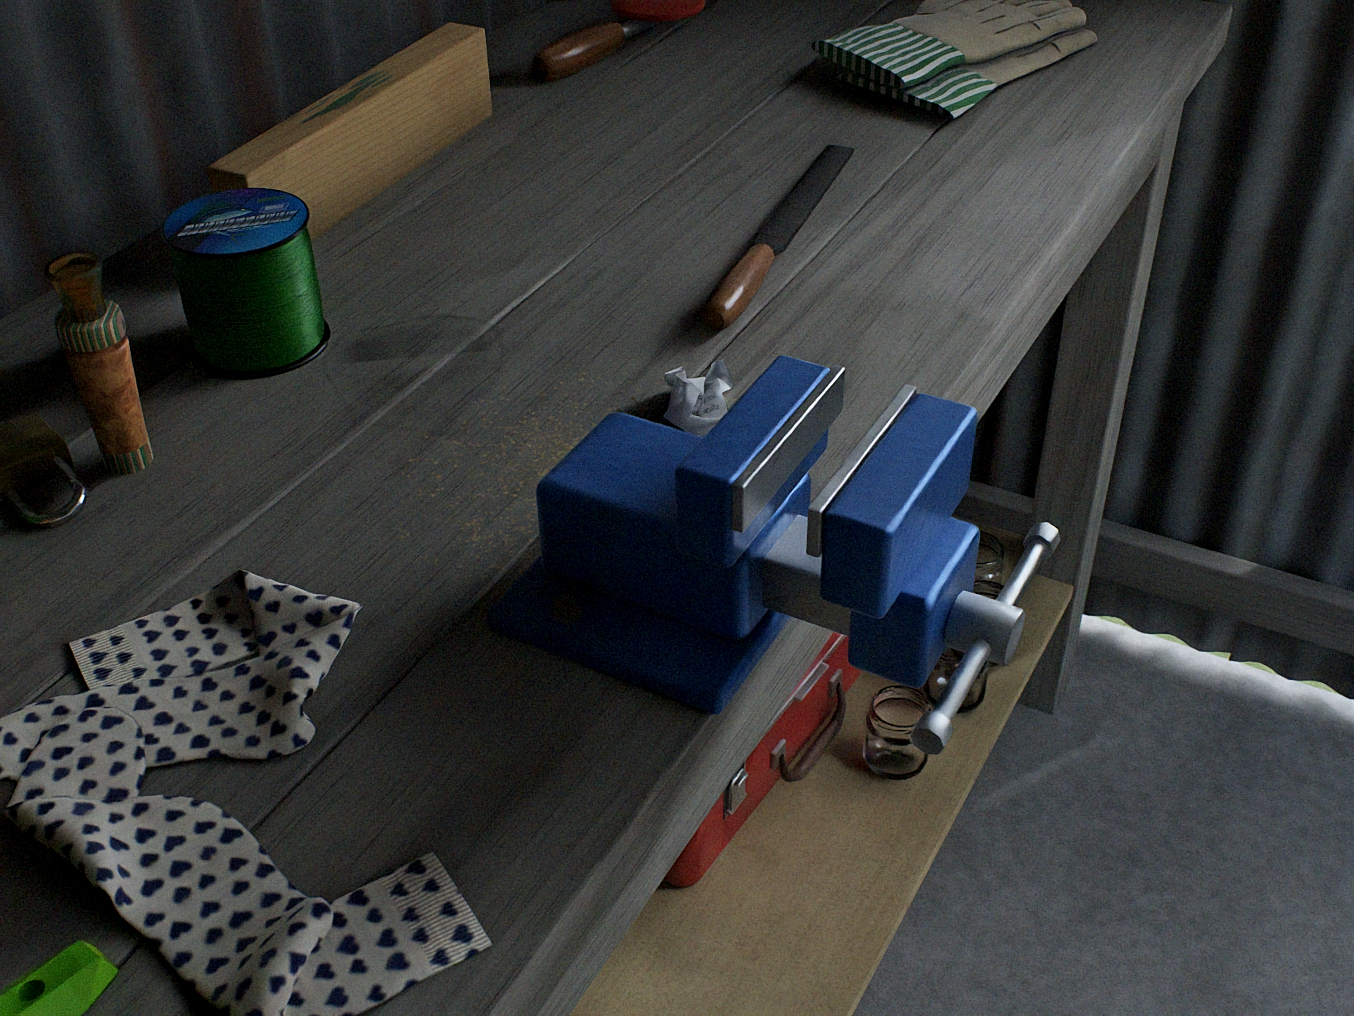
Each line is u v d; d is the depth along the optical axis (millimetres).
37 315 1043
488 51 1407
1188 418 1865
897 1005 1648
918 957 1695
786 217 1121
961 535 726
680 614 762
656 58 1389
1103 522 1994
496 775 711
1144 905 1747
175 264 951
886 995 1657
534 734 731
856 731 1666
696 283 1068
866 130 1263
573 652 763
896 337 1009
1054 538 769
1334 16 1549
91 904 656
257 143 1079
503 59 1391
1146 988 1661
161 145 1202
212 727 733
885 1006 1647
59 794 699
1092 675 2040
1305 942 1705
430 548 842
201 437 928
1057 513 1804
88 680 760
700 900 1491
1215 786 1885
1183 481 1919
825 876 1512
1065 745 1942
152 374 984
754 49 1403
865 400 951
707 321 1005
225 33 1224
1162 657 2066
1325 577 1896
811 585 735
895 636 706
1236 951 1697
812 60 1383
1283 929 1719
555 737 729
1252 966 1681
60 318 844
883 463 687
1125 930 1720
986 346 1008
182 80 1187
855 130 1263
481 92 1268
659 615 776
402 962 627
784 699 923
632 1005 1400
